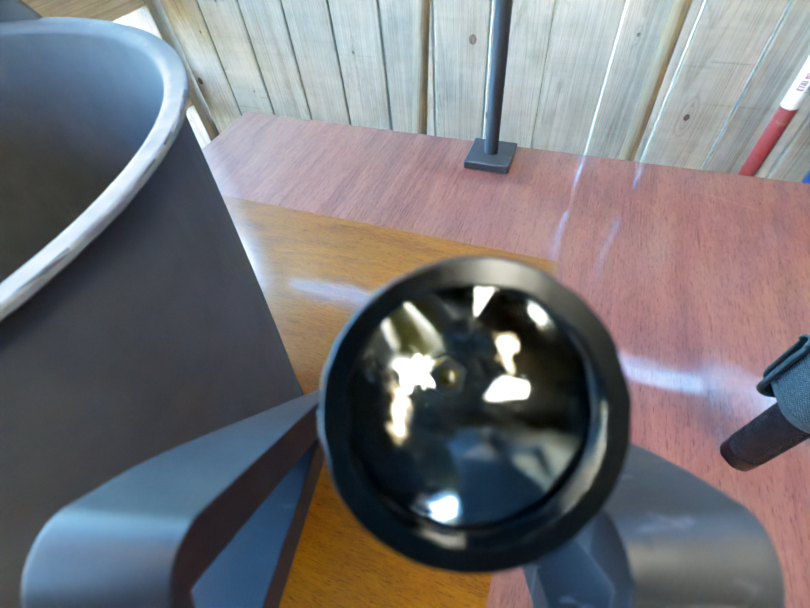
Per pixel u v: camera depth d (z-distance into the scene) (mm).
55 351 110
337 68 1240
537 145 1204
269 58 1292
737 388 345
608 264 440
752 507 290
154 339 141
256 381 220
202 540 60
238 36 1272
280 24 1199
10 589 132
